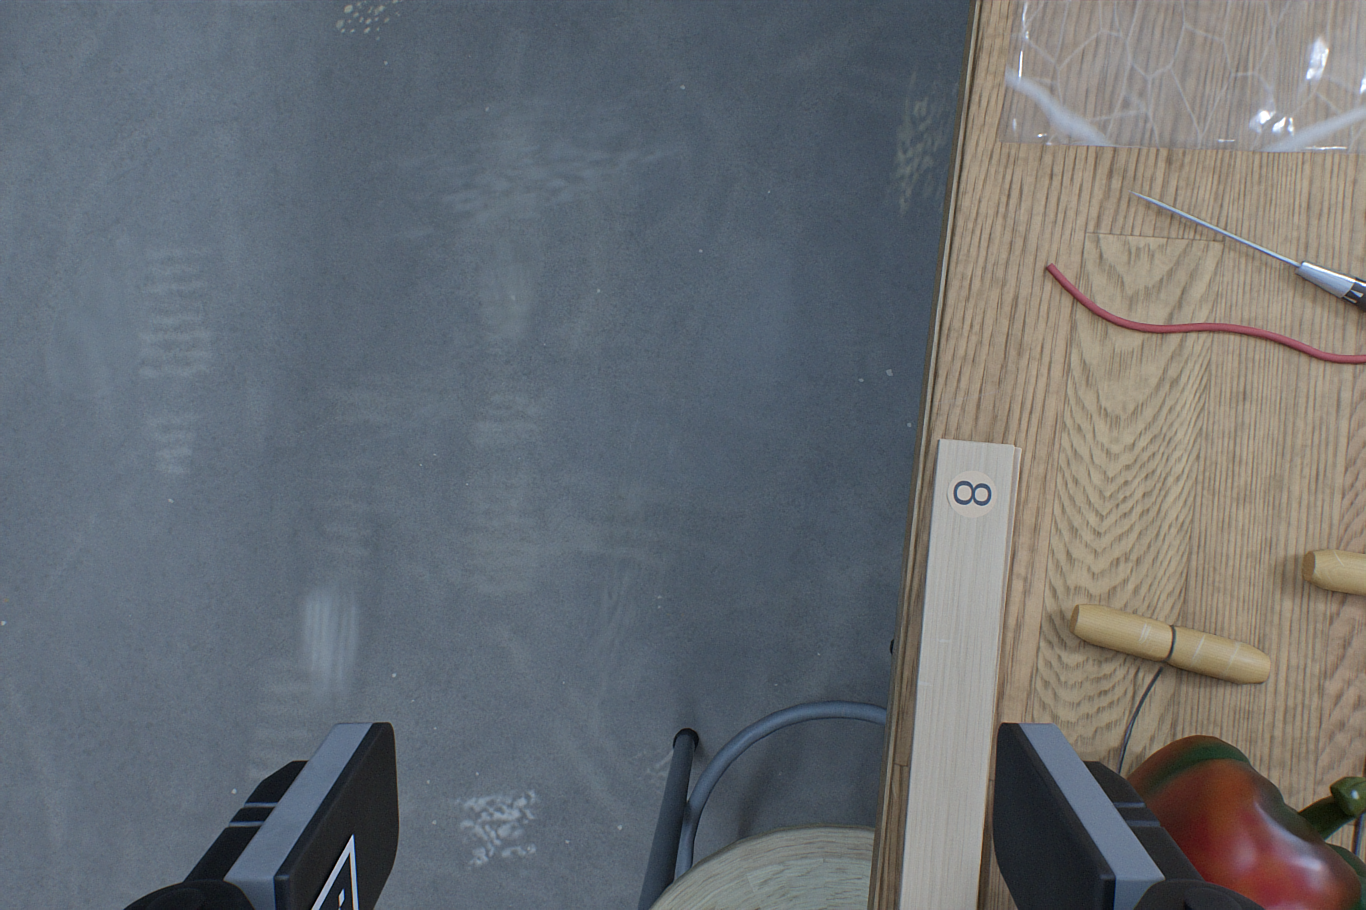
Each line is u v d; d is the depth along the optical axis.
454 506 1.230
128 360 1.290
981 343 0.375
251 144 1.280
